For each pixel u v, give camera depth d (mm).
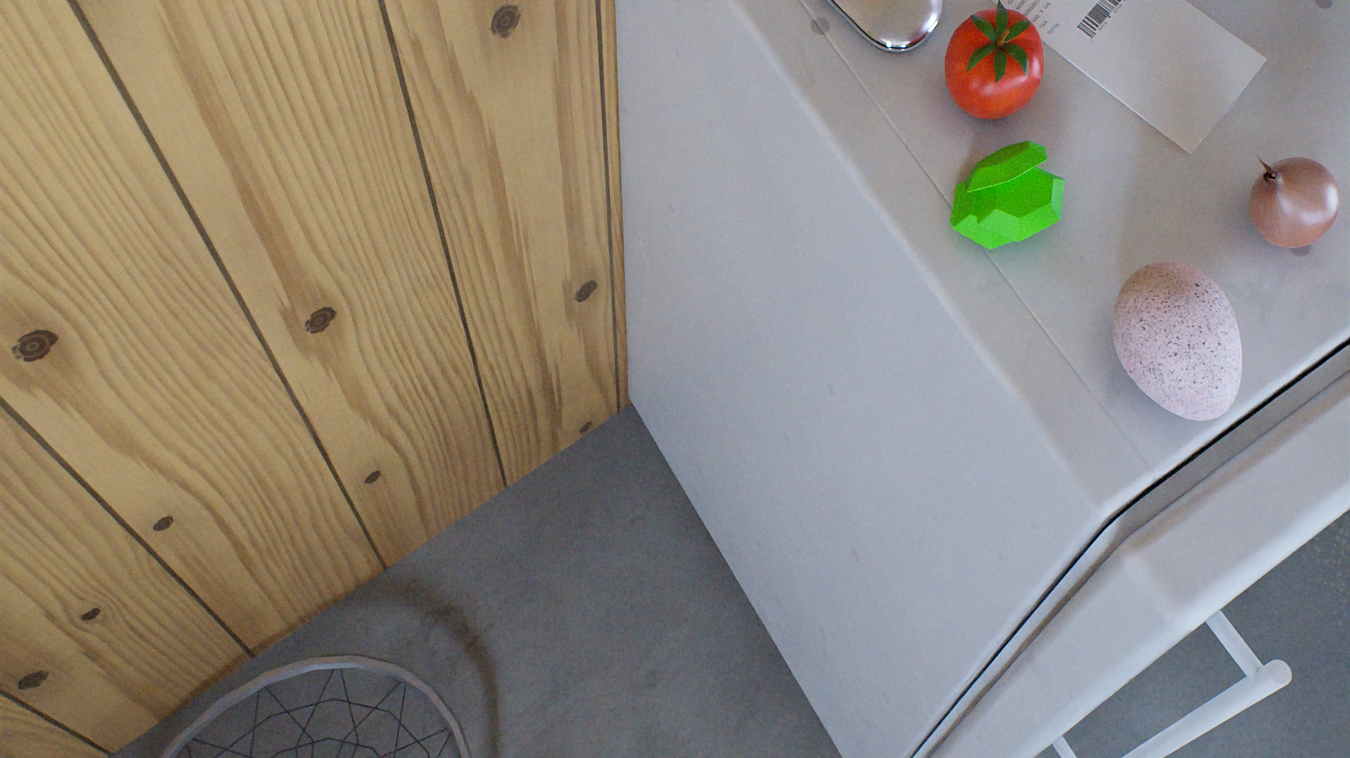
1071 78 798
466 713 1493
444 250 1129
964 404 775
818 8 816
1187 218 762
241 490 1221
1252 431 730
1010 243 754
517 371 1383
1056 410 715
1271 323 737
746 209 952
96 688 1338
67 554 1130
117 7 756
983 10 768
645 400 1527
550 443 1579
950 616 953
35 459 1010
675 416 1430
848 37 808
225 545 1280
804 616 1319
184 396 1061
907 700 1137
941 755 1125
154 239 908
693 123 972
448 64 955
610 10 1025
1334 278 748
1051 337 732
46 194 825
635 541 1574
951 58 767
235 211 935
